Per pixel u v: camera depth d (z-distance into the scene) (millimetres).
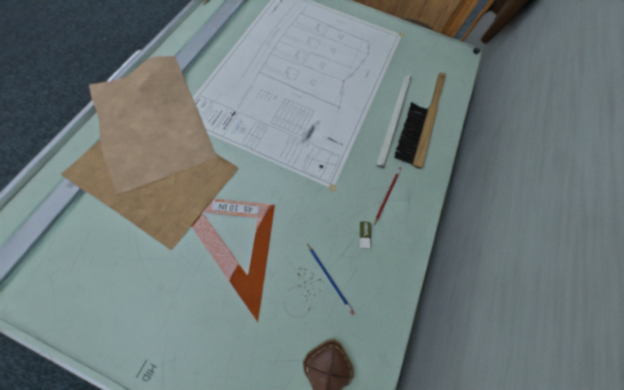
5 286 422
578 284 284
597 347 244
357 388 408
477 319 403
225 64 626
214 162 529
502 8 753
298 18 705
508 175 482
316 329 434
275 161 542
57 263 440
